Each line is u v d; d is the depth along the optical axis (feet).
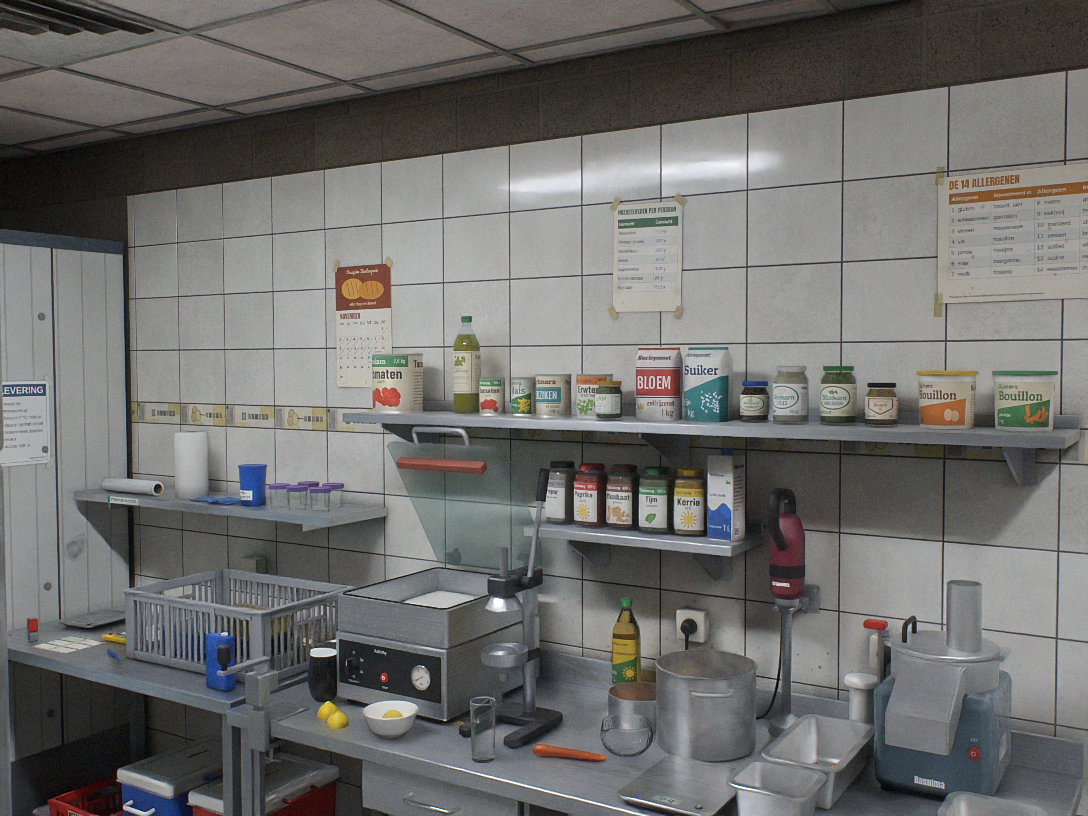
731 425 8.326
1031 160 7.898
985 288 8.088
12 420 12.253
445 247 10.826
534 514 10.371
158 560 13.424
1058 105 7.788
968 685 7.308
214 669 9.916
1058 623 7.918
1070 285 7.780
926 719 6.926
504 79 10.400
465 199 10.671
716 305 9.275
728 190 9.178
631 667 9.365
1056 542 7.904
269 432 12.281
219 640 9.864
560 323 10.131
